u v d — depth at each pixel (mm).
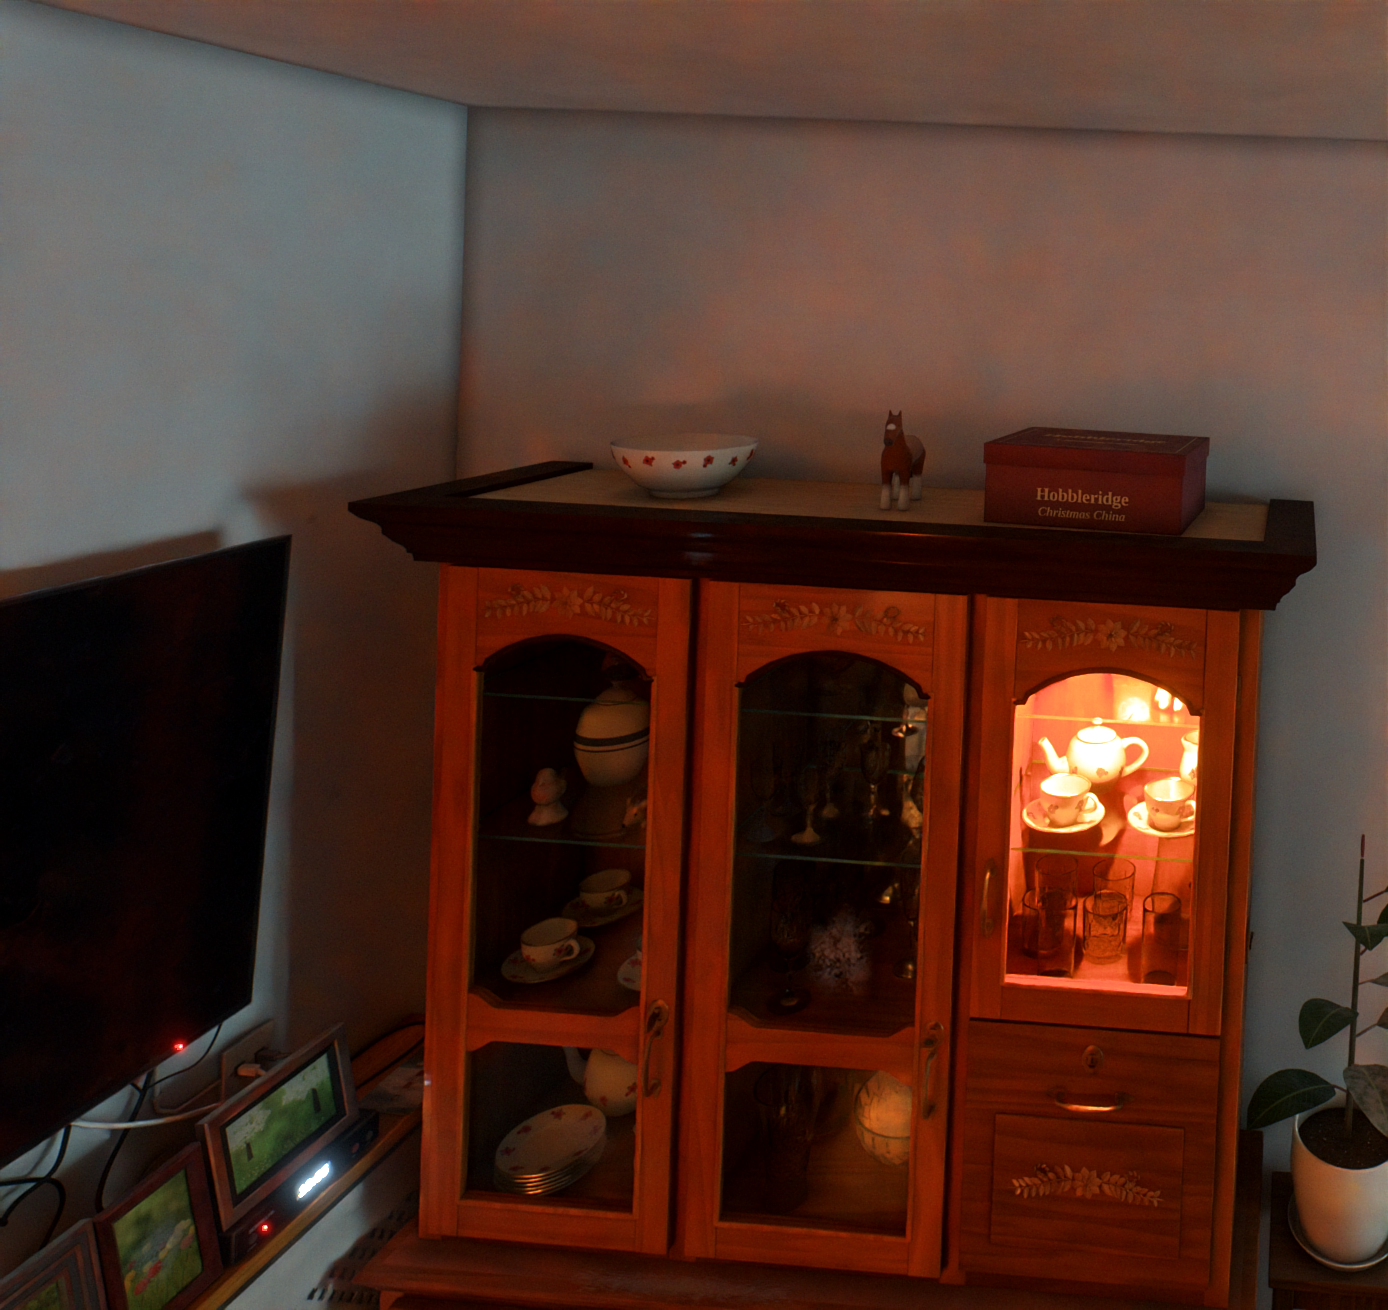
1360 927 1846
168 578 1521
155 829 1541
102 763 1461
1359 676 2120
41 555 1477
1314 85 1596
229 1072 1770
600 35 1482
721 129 2160
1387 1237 1940
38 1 1432
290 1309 1692
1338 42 1331
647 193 2170
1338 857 2129
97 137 1522
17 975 1386
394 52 1666
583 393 2184
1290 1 1162
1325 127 1962
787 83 1774
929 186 2143
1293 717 2128
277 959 1856
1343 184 2104
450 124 2143
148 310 1599
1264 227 2113
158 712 1527
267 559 1667
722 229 2164
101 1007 1494
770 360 2164
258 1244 1627
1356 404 2110
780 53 1545
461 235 2184
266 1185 1649
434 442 2140
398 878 2103
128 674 1481
